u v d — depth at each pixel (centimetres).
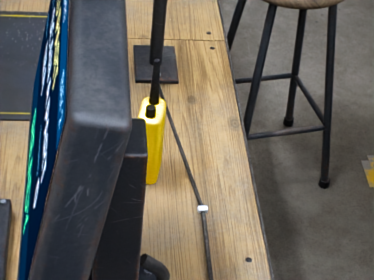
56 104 74.6
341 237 261.8
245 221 127.4
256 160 284.0
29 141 102.0
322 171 273.9
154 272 104.6
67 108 66.4
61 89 72.1
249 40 334.1
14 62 150.1
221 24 164.8
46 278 73.9
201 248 122.8
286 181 277.8
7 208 121.9
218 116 144.6
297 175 280.3
